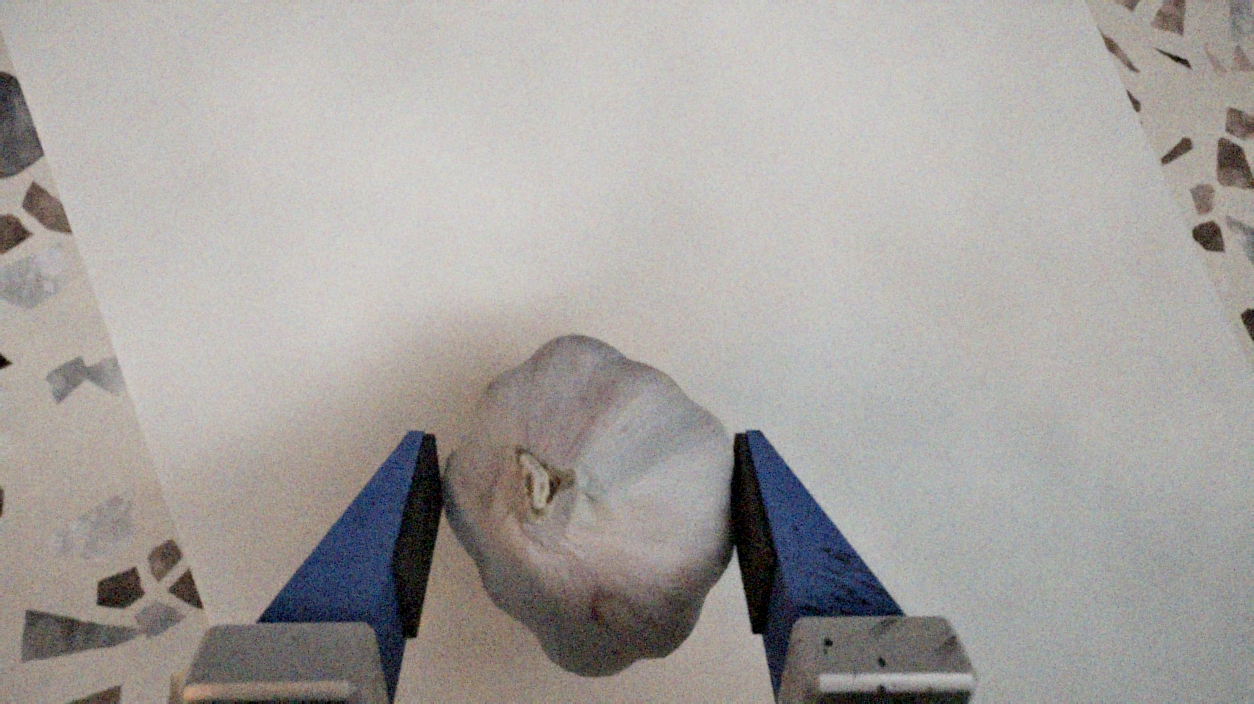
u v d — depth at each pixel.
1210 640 0.263
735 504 0.161
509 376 0.159
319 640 0.115
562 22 0.255
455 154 0.243
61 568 0.214
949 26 0.279
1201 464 0.272
